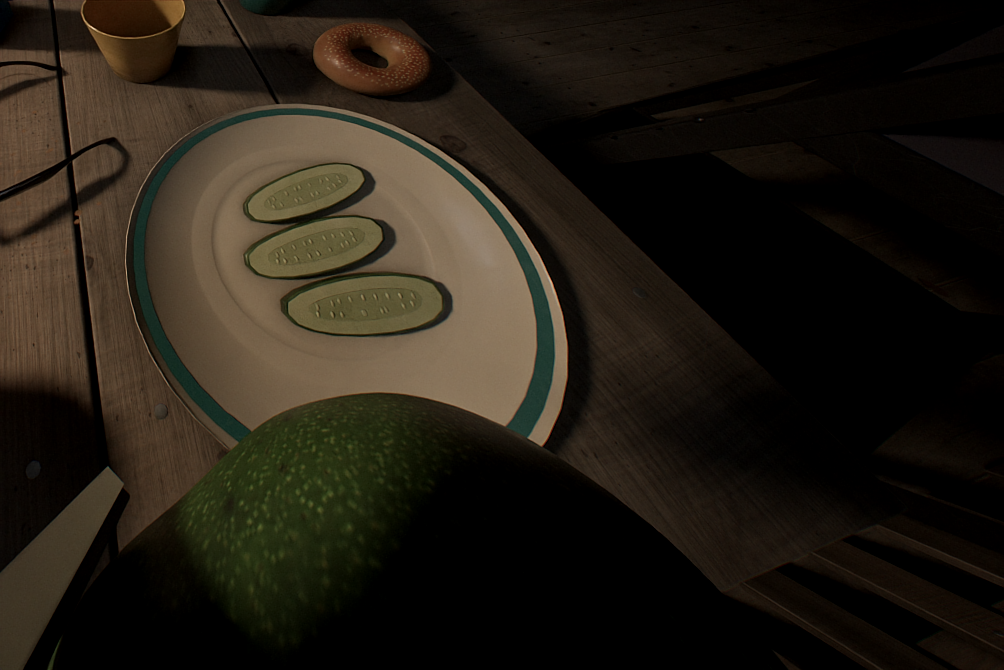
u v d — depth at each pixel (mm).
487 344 189
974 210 332
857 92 358
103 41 239
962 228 340
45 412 179
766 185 957
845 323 618
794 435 176
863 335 607
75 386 186
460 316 200
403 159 255
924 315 626
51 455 170
